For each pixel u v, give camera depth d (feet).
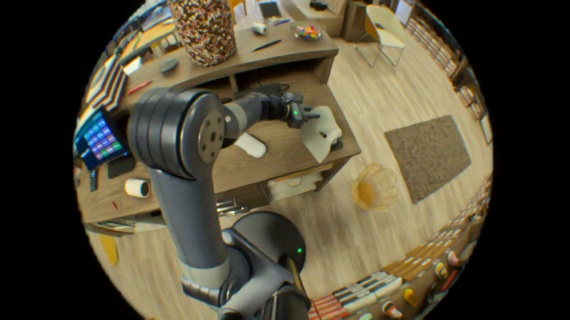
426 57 7.914
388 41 5.893
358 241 4.625
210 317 3.746
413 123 6.028
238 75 2.816
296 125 1.820
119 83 1.741
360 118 6.015
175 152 0.477
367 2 5.558
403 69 7.162
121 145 1.769
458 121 6.252
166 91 0.517
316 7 6.720
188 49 1.666
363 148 5.614
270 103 1.639
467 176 5.252
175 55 2.073
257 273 1.688
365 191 5.097
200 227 0.733
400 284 3.081
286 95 1.824
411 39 8.556
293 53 2.011
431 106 6.417
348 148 2.365
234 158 2.303
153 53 7.689
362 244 4.591
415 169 5.304
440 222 4.683
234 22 8.010
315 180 4.032
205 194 0.685
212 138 0.612
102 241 4.155
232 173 2.234
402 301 2.509
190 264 0.844
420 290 2.543
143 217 3.306
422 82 6.945
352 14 6.179
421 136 5.754
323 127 2.107
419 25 7.424
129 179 1.983
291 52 2.017
